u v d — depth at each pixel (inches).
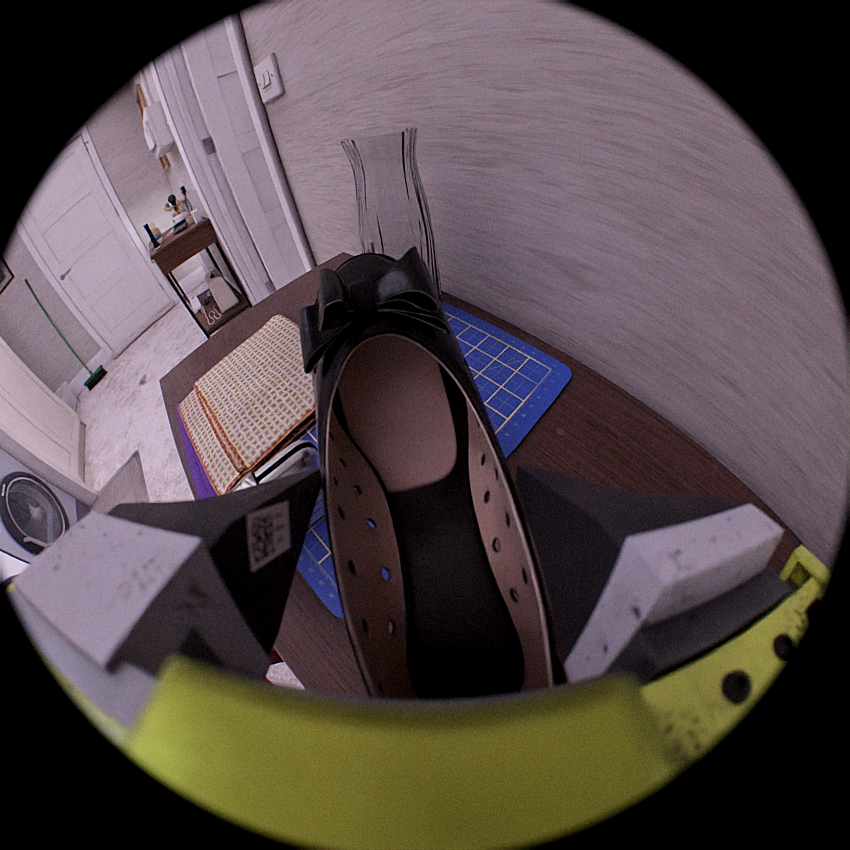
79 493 42.31
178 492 45.88
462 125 8.00
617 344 10.19
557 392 10.45
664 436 8.99
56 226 38.89
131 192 54.77
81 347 68.31
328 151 13.51
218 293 57.18
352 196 15.40
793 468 5.50
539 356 11.49
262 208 48.06
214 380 12.56
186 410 12.13
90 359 73.49
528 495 3.48
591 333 10.88
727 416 7.58
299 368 11.86
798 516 5.59
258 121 13.70
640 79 3.09
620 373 10.90
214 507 2.25
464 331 12.72
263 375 12.16
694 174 4.14
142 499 45.57
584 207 7.57
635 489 8.20
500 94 6.15
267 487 2.99
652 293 7.74
